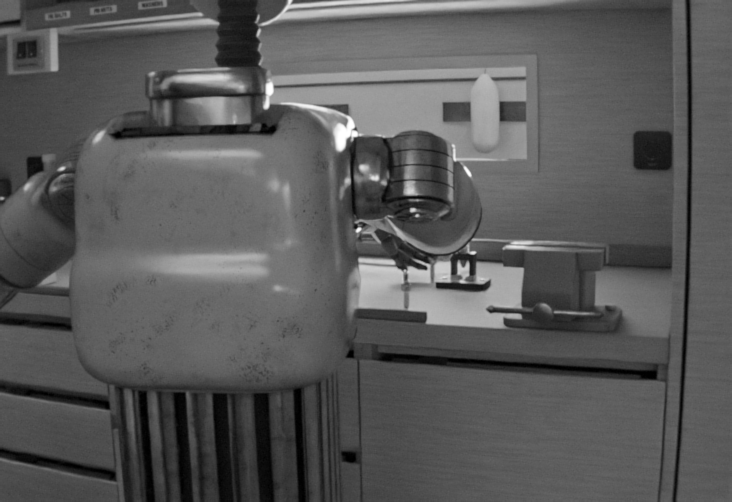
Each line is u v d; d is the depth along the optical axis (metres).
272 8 1.208
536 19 2.119
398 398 1.527
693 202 1.314
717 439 1.343
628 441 1.395
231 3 1.166
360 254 2.166
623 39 2.052
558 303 1.331
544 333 1.411
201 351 0.965
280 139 0.963
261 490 1.034
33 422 1.835
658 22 2.017
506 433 1.466
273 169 0.955
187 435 1.030
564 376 1.420
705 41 1.276
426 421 1.514
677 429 1.365
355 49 2.292
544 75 2.130
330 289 0.979
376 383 1.538
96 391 1.759
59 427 1.809
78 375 1.771
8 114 2.726
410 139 1.181
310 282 0.963
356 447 1.568
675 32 1.291
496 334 1.439
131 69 2.539
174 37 2.476
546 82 2.131
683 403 1.376
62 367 1.784
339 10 2.064
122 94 2.561
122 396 1.026
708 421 1.345
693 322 1.336
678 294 1.339
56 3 2.216
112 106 2.578
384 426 1.543
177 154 0.963
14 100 2.711
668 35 2.013
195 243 0.966
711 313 1.324
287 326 0.958
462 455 1.499
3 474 1.892
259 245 0.961
